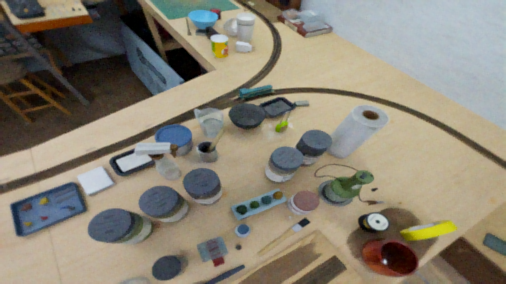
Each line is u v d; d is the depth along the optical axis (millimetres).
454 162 796
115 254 568
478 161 805
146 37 2085
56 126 2016
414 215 671
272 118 878
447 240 632
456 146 842
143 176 701
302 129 852
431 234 537
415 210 680
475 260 631
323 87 1009
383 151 809
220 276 543
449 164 790
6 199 636
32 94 2239
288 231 617
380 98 972
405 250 550
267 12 1427
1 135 1928
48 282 525
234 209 628
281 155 598
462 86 946
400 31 1027
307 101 926
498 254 616
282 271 554
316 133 651
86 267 547
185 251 580
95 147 755
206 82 987
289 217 647
